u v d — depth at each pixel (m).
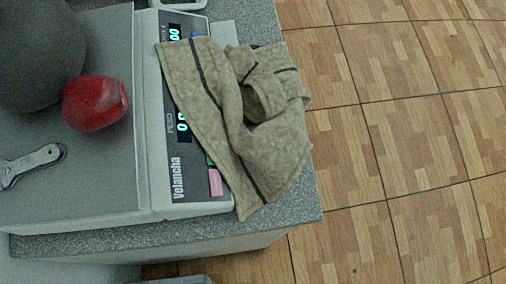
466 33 1.706
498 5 1.802
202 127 0.509
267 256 1.325
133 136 0.458
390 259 1.317
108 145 0.453
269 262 1.317
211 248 0.797
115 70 0.492
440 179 1.428
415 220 1.369
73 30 0.424
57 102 0.475
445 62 1.634
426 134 1.499
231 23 0.617
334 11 1.724
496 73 1.623
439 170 1.442
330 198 1.402
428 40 1.678
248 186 0.542
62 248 0.515
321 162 1.453
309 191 0.551
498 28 1.734
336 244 1.340
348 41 1.661
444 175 1.434
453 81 1.597
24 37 0.357
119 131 0.460
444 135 1.498
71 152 0.450
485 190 1.408
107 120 0.423
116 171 0.442
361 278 1.294
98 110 0.406
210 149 0.501
